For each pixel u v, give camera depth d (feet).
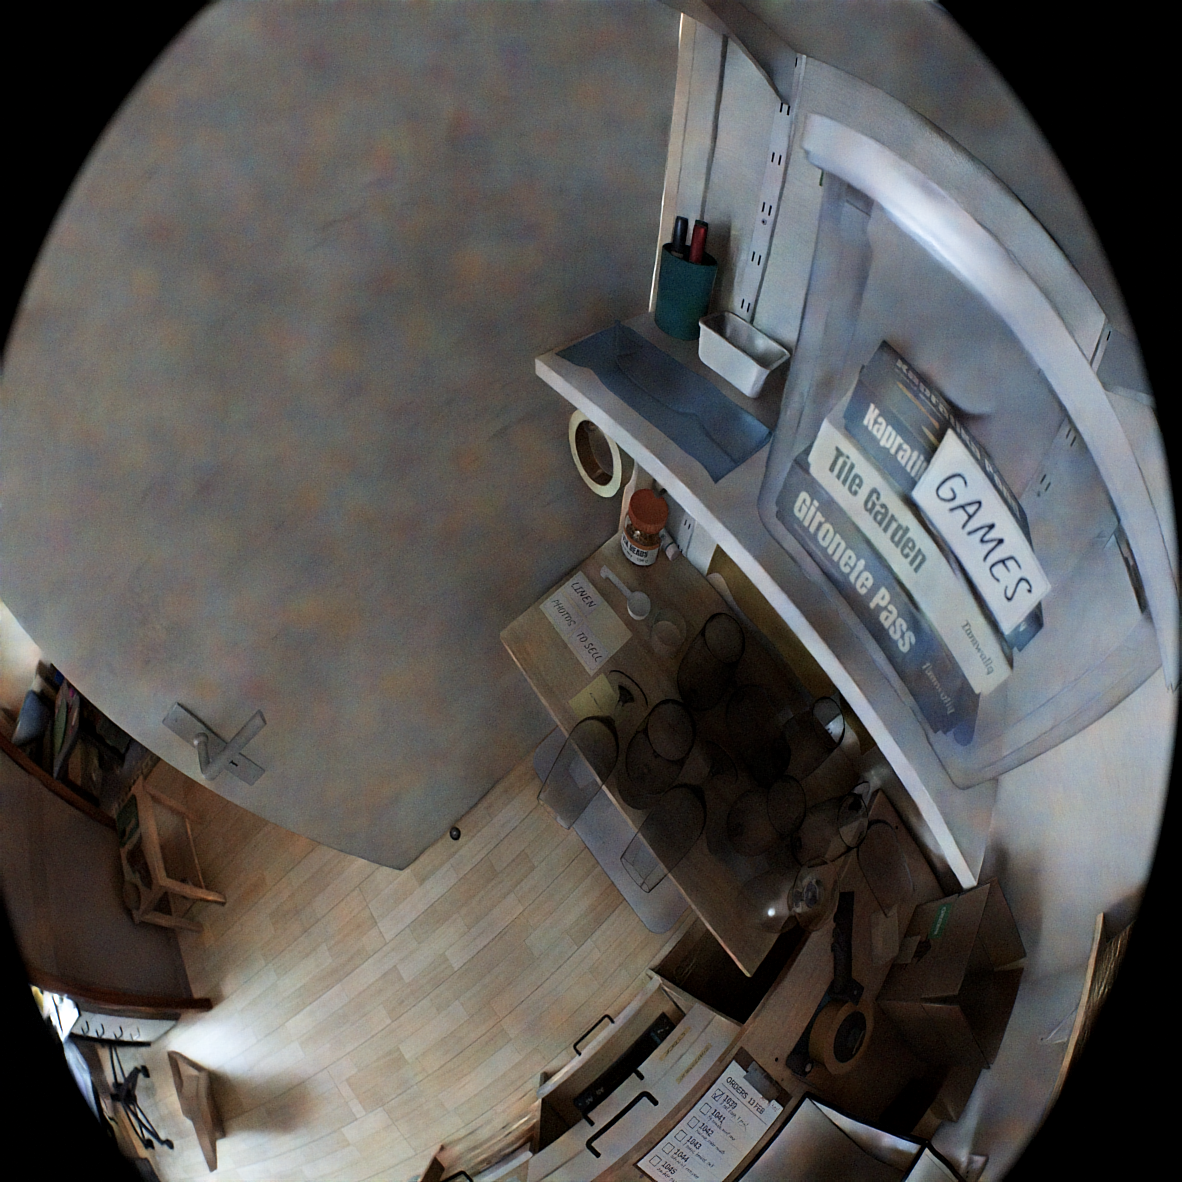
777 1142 1.043
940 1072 0.850
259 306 0.677
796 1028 1.358
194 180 0.291
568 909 4.026
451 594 2.102
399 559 1.686
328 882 3.875
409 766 2.812
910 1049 1.110
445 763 3.242
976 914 0.951
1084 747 0.524
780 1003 1.434
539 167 0.979
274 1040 2.766
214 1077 2.074
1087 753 0.501
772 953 3.387
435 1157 2.332
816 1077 1.201
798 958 1.530
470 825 4.366
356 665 1.830
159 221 0.271
